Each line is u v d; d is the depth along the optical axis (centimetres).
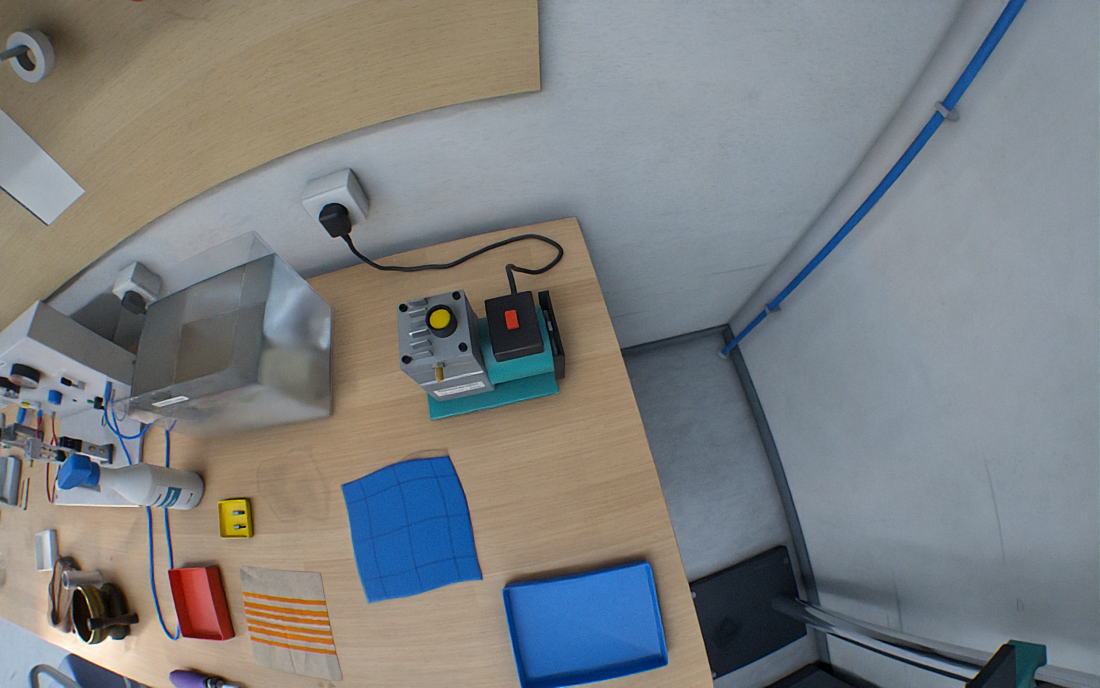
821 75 44.0
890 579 69.4
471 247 59.3
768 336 121.5
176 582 32.3
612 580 40.0
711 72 43.0
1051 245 27.5
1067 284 25.6
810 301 96.8
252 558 37.8
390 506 42.9
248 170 37.1
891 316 68.7
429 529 42.0
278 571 37.5
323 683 31.4
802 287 99.0
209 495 40.7
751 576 109.3
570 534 42.5
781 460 124.2
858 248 74.6
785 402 117.6
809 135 56.8
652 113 48.6
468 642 36.3
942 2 26.6
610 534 42.5
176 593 31.1
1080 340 24.1
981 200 39.8
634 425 48.2
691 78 43.7
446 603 38.3
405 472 44.7
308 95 31.0
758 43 38.8
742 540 119.2
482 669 34.9
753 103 48.9
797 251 97.5
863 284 75.6
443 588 39.1
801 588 110.0
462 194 55.0
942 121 40.3
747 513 123.3
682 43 38.4
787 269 104.0
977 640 35.7
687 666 35.2
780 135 56.2
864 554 81.1
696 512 123.9
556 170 55.4
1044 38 15.6
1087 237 20.4
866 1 30.4
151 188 29.3
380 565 39.6
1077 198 20.6
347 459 45.1
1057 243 26.3
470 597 38.8
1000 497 39.8
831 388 93.7
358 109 35.2
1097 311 20.5
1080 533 20.0
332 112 34.2
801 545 112.4
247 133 31.3
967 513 47.9
